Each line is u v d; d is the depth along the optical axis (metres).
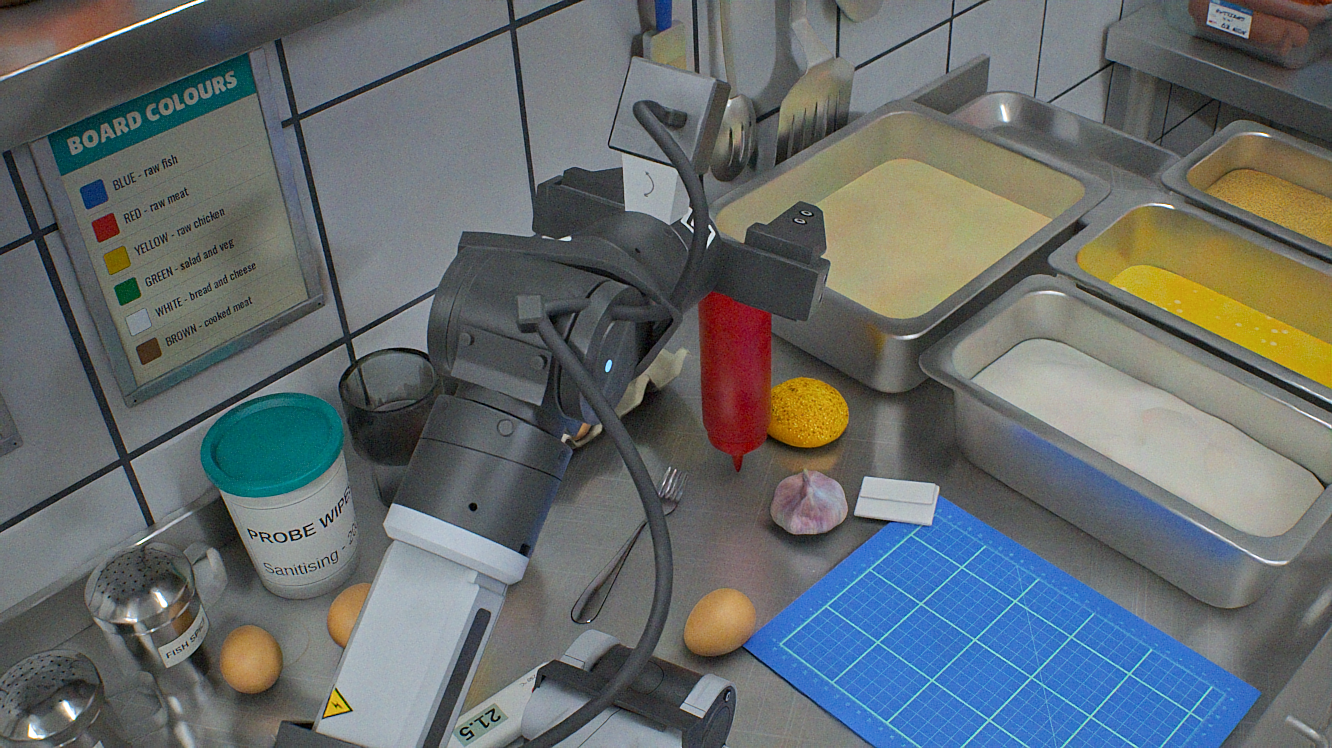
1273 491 0.999
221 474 0.946
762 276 0.640
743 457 1.132
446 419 0.513
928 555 1.034
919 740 0.903
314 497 0.965
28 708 0.829
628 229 0.588
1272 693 0.921
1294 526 0.910
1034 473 1.048
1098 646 0.958
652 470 1.123
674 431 1.160
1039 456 1.032
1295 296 1.170
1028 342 1.149
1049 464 1.028
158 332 0.956
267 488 0.935
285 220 0.994
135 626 0.902
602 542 1.061
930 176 1.380
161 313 0.951
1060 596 0.997
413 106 1.039
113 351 0.931
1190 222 1.220
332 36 0.959
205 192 0.934
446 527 0.498
